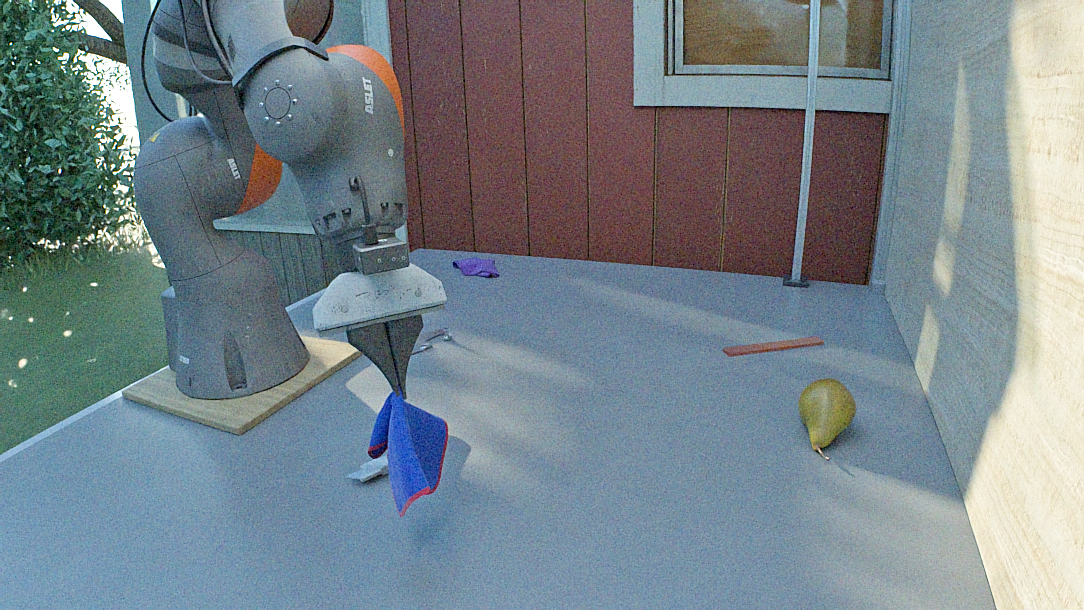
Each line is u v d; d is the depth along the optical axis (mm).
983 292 665
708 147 1613
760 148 1558
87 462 780
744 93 1510
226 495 719
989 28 650
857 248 1541
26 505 679
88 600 538
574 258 1896
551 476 748
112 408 934
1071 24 430
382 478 754
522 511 687
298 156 522
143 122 3099
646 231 1771
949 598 511
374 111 545
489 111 1835
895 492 672
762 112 1523
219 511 689
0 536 617
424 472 621
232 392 932
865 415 841
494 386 981
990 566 525
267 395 943
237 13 536
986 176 673
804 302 1291
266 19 518
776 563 585
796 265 1395
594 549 623
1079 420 400
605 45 1625
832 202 1529
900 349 1043
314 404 941
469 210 1988
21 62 4668
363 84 537
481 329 1212
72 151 5363
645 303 1319
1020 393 525
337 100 509
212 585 574
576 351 1097
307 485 740
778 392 921
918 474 699
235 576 588
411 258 1742
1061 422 430
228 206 903
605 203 1791
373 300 579
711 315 1238
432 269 1627
